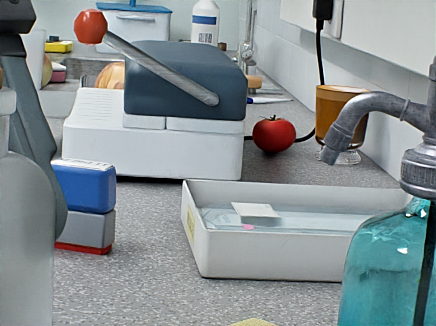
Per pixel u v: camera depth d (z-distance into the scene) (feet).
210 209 3.201
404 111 1.365
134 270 2.679
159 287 2.554
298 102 6.440
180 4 10.188
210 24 8.620
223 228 2.979
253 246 2.648
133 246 2.906
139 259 2.783
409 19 3.548
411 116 1.366
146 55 3.549
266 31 8.170
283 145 4.506
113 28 8.791
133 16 8.759
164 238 3.017
